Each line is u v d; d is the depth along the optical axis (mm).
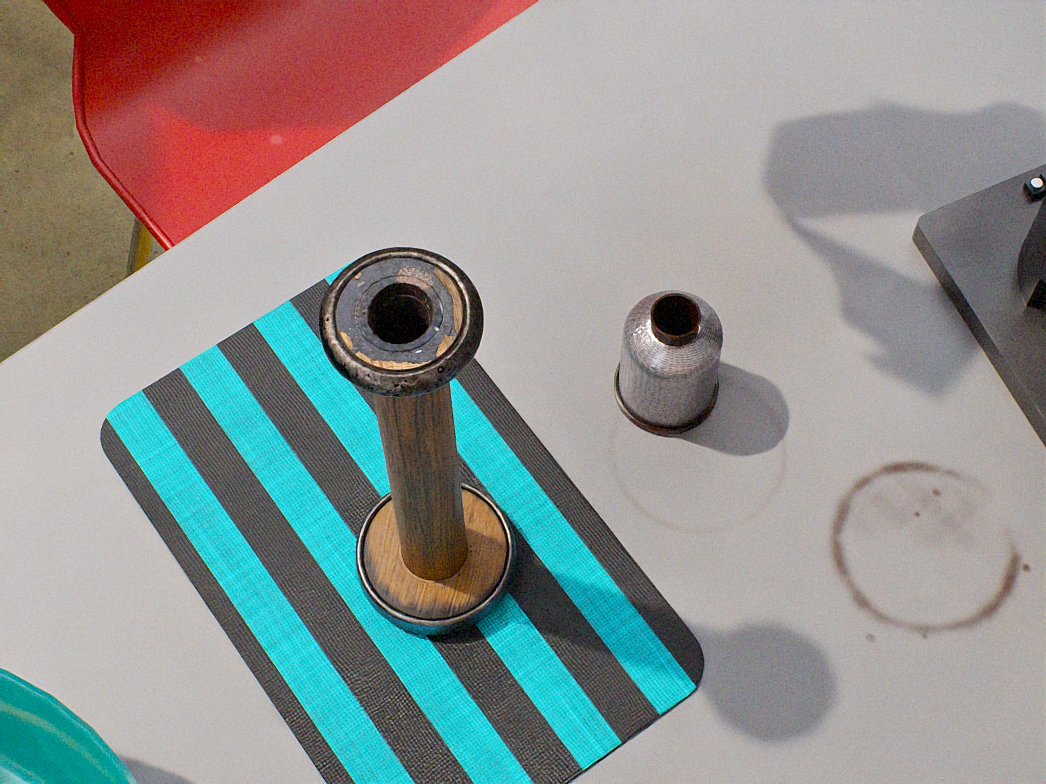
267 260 912
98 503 857
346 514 850
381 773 797
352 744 803
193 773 801
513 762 799
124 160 1245
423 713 809
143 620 831
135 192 1233
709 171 932
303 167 936
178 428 871
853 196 924
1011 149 935
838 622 827
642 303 830
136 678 820
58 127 1823
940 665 817
